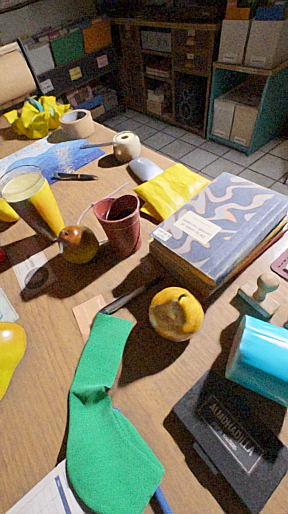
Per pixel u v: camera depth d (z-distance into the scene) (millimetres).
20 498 272
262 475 239
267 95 1705
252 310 351
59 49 2202
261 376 243
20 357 342
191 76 2246
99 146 705
